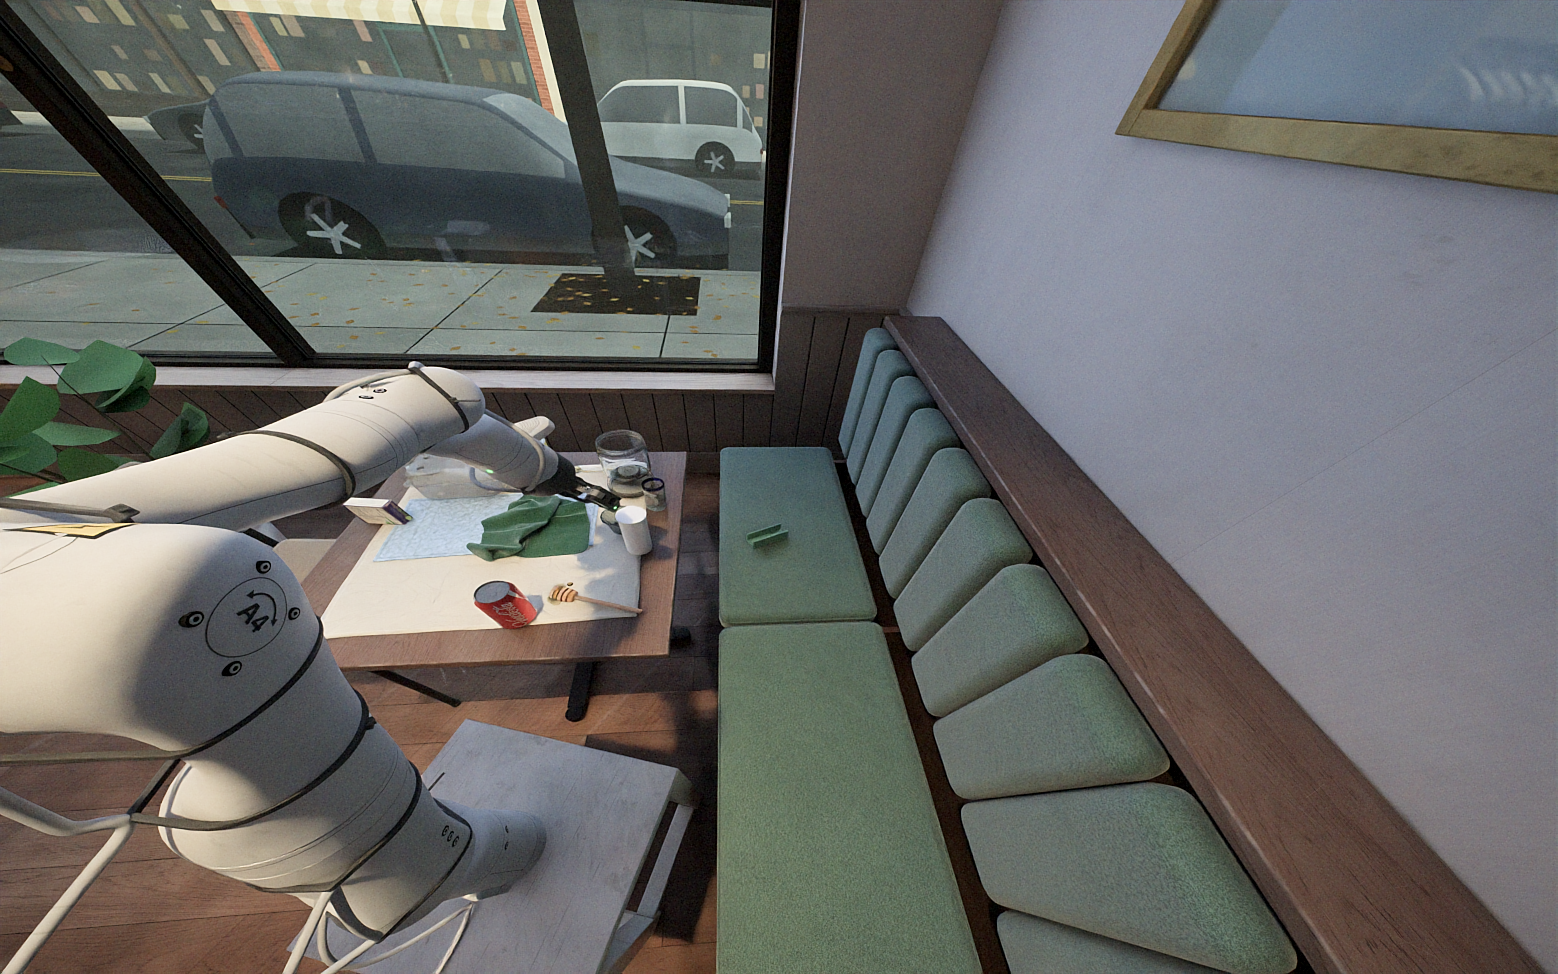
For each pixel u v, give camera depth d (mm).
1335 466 464
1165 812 443
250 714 192
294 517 1872
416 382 385
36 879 1031
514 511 979
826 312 1561
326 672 236
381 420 333
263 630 190
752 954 706
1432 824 404
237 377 1673
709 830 1159
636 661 1483
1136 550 655
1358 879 383
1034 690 603
